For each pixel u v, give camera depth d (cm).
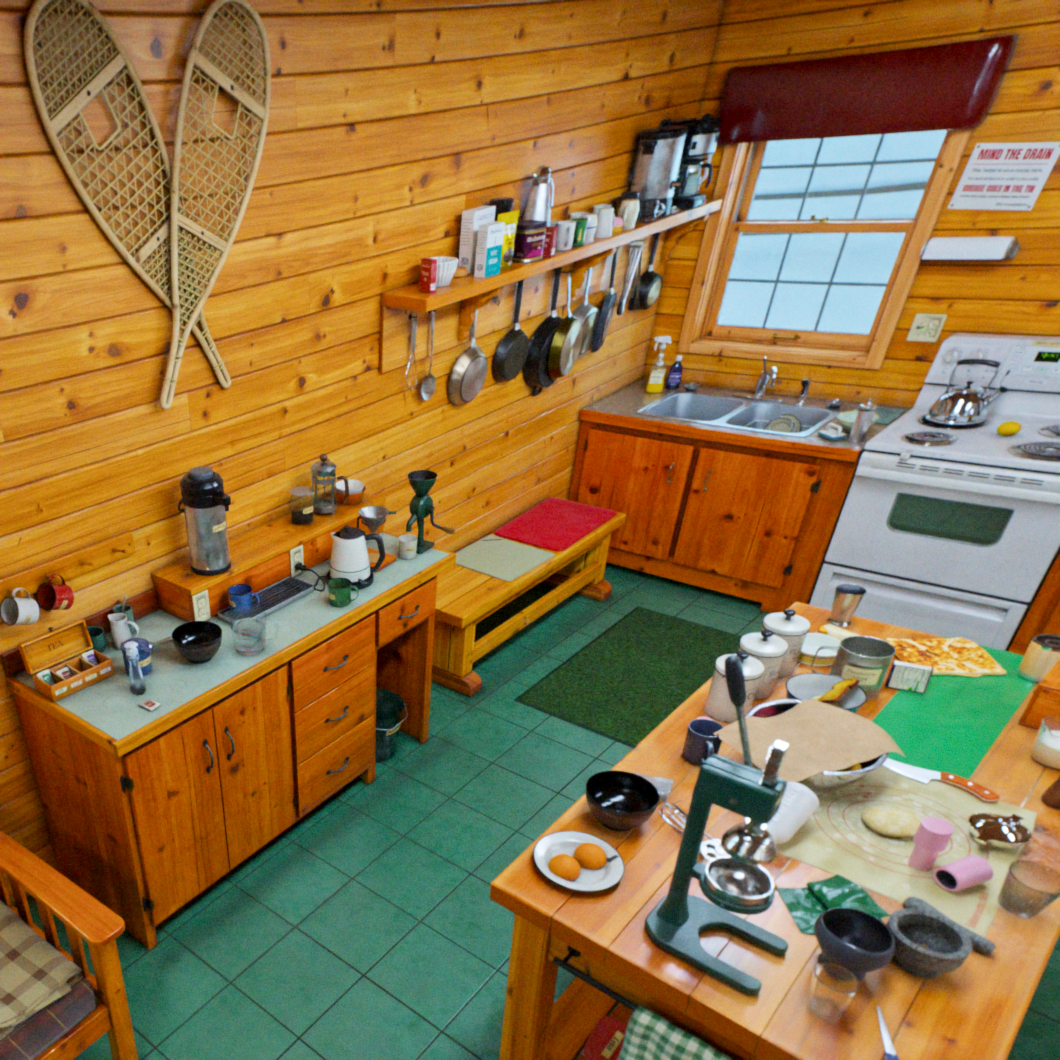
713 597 516.0
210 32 275.9
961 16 422.2
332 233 335.0
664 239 509.5
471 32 352.2
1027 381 441.5
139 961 314.5
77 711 280.3
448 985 302.1
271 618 326.3
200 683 291.5
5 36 237.4
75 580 304.7
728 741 239.9
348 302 352.9
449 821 367.9
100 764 281.0
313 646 323.3
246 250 309.6
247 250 309.9
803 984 191.1
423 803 377.5
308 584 342.7
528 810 372.2
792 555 478.7
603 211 427.7
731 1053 196.0
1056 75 412.0
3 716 303.7
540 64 386.7
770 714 250.7
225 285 307.9
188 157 283.0
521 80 381.6
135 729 271.3
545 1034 243.5
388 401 391.2
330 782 361.7
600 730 415.4
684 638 479.7
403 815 371.7
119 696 286.6
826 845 223.3
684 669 455.2
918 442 440.2
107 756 275.1
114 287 278.8
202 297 297.2
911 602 451.9
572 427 518.5
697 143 462.5
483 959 310.5
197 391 314.2
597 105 424.8
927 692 274.0
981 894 210.6
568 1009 268.3
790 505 467.5
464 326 402.8
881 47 440.1
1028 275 437.9
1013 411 448.7
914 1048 180.0
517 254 396.8
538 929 217.3
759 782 174.7
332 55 309.6
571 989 273.9
